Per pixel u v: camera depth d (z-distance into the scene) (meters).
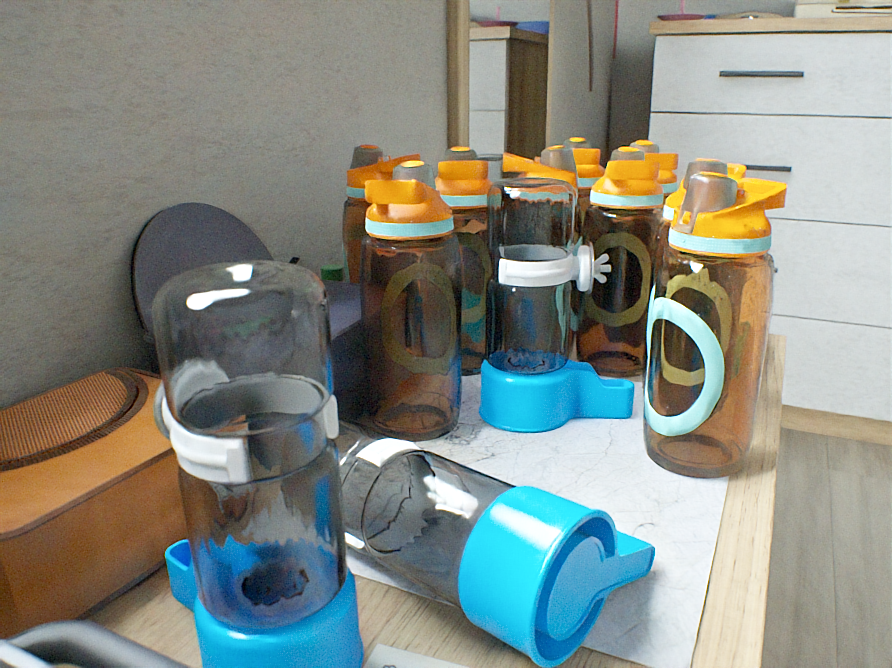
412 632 0.372
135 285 0.570
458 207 0.644
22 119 0.492
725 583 0.405
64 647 0.259
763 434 0.579
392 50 0.924
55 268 0.532
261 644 0.304
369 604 0.393
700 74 1.486
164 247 0.604
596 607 0.369
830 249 1.477
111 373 0.527
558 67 1.548
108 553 0.389
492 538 0.336
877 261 1.444
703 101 1.499
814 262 1.498
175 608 0.389
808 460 1.536
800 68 1.403
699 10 1.841
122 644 0.256
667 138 1.553
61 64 0.512
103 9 0.537
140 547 0.406
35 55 0.493
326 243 0.850
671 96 1.524
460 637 0.368
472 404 0.637
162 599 0.396
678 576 0.410
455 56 1.056
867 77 1.357
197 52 0.628
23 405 0.475
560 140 1.629
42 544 0.352
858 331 1.499
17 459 0.405
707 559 0.424
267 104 0.722
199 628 0.317
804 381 1.578
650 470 0.524
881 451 1.568
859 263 1.460
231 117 0.678
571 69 1.635
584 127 1.797
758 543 0.441
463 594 0.341
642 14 1.904
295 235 0.794
